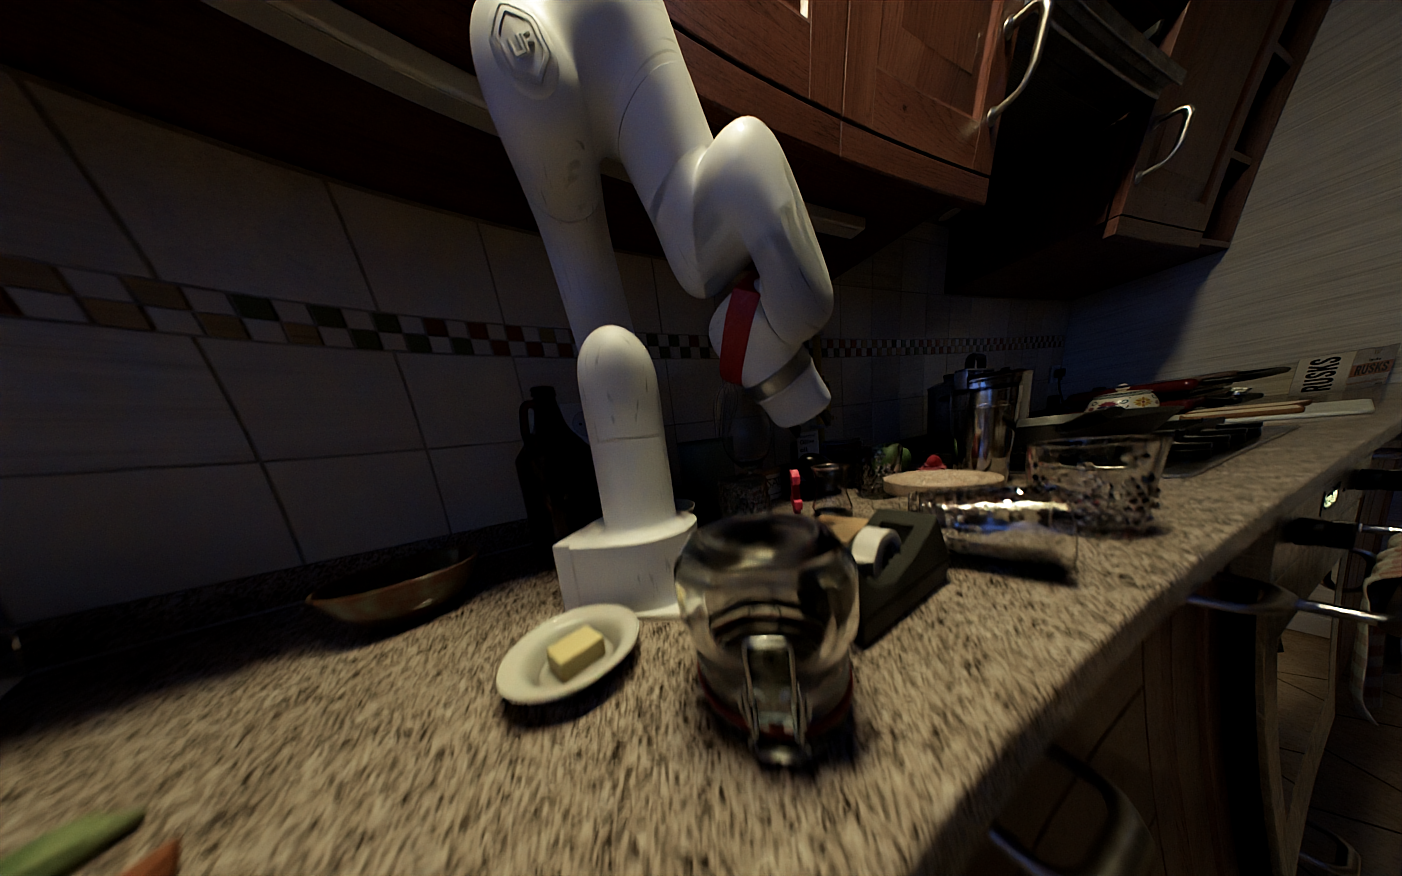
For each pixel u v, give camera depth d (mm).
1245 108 1093
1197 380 1160
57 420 398
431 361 507
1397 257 1240
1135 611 245
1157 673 405
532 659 236
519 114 246
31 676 396
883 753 157
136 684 336
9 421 391
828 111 434
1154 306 1497
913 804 139
